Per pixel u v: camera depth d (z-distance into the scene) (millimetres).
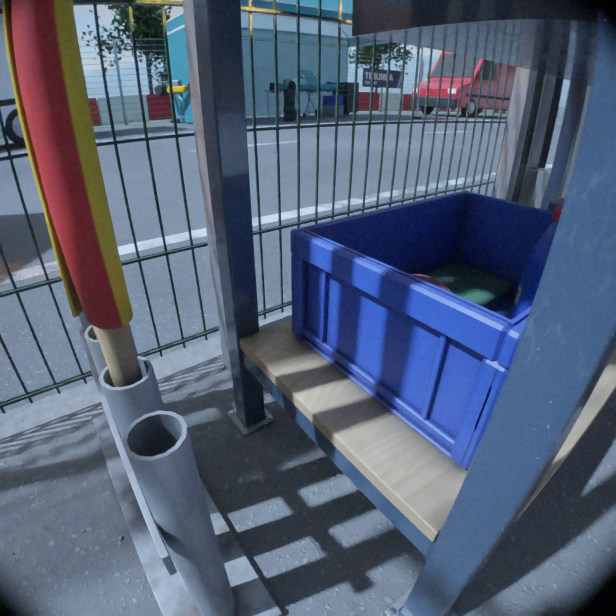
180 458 229
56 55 169
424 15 365
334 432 397
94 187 211
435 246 659
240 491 544
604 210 140
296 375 478
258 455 601
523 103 1011
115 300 243
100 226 221
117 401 276
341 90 11199
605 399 423
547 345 178
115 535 476
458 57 12562
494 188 1173
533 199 1364
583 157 141
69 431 637
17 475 549
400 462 362
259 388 625
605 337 153
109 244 231
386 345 404
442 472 350
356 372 454
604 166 135
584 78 721
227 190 446
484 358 295
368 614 394
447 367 342
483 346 289
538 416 192
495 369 285
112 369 272
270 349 527
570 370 171
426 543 317
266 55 10034
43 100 176
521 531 471
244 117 420
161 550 241
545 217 553
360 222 521
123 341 264
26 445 604
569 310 164
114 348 262
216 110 398
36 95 175
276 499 532
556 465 347
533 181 1343
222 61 379
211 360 820
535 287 508
